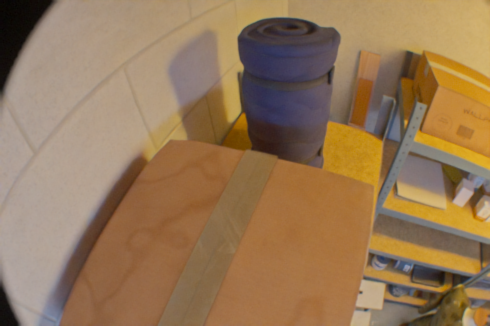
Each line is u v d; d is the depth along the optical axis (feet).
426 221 3.322
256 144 1.844
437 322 3.959
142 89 1.339
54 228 0.929
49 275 0.895
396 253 4.313
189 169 1.236
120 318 0.800
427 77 2.380
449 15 2.231
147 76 1.338
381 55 3.231
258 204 1.107
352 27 3.066
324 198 1.116
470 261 4.021
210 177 1.200
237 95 2.608
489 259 3.966
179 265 0.946
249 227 1.043
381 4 2.606
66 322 0.740
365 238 0.998
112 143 1.242
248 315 0.836
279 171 1.213
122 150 1.337
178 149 1.326
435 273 5.168
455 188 3.596
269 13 2.654
